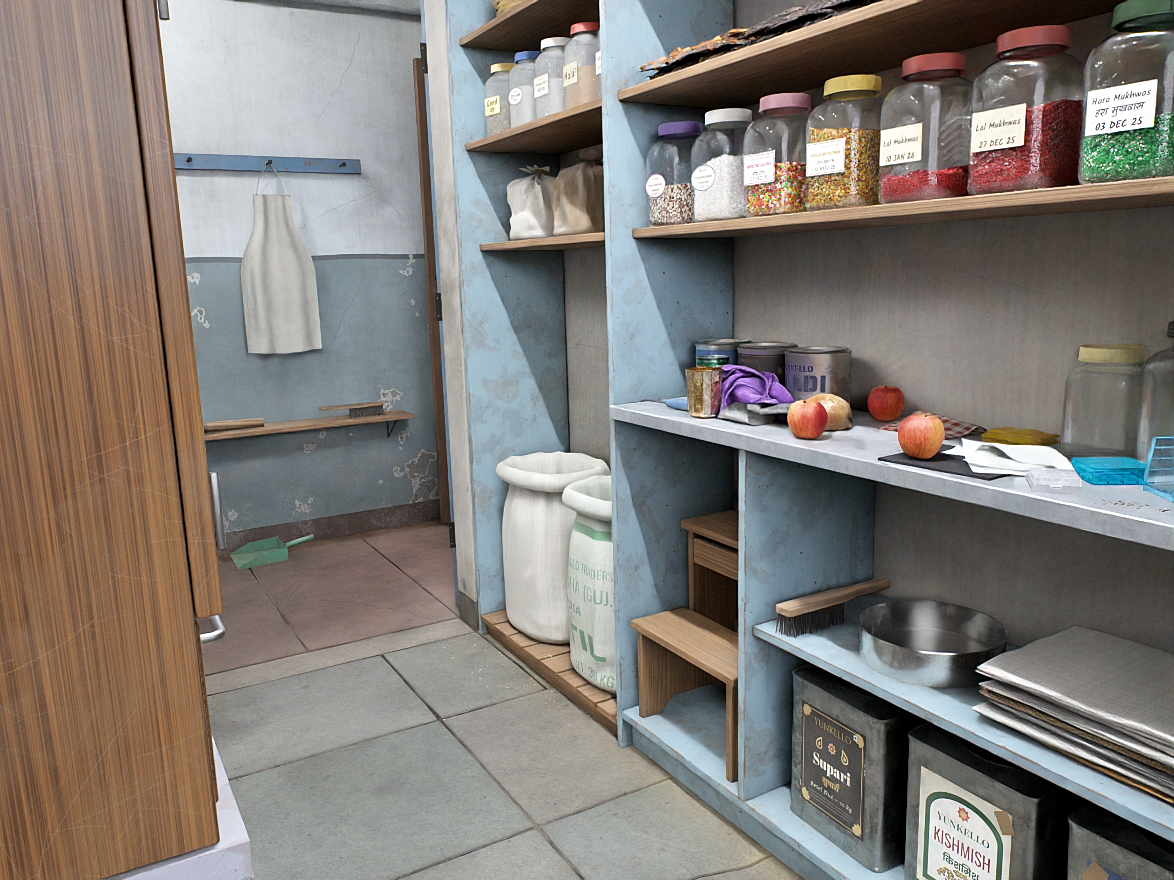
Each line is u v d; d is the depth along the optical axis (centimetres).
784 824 173.4
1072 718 123.7
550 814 195.8
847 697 163.0
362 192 393.9
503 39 255.9
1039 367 153.0
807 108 168.1
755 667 177.2
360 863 181.3
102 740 56.2
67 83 50.3
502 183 274.9
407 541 400.6
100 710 55.8
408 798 203.4
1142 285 137.0
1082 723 122.2
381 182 397.5
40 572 53.1
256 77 366.0
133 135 52.2
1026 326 154.2
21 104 49.4
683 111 204.1
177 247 54.4
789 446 155.5
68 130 50.6
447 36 261.5
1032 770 125.5
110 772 56.7
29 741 54.1
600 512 225.8
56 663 54.2
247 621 311.9
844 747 162.0
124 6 51.7
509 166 275.2
